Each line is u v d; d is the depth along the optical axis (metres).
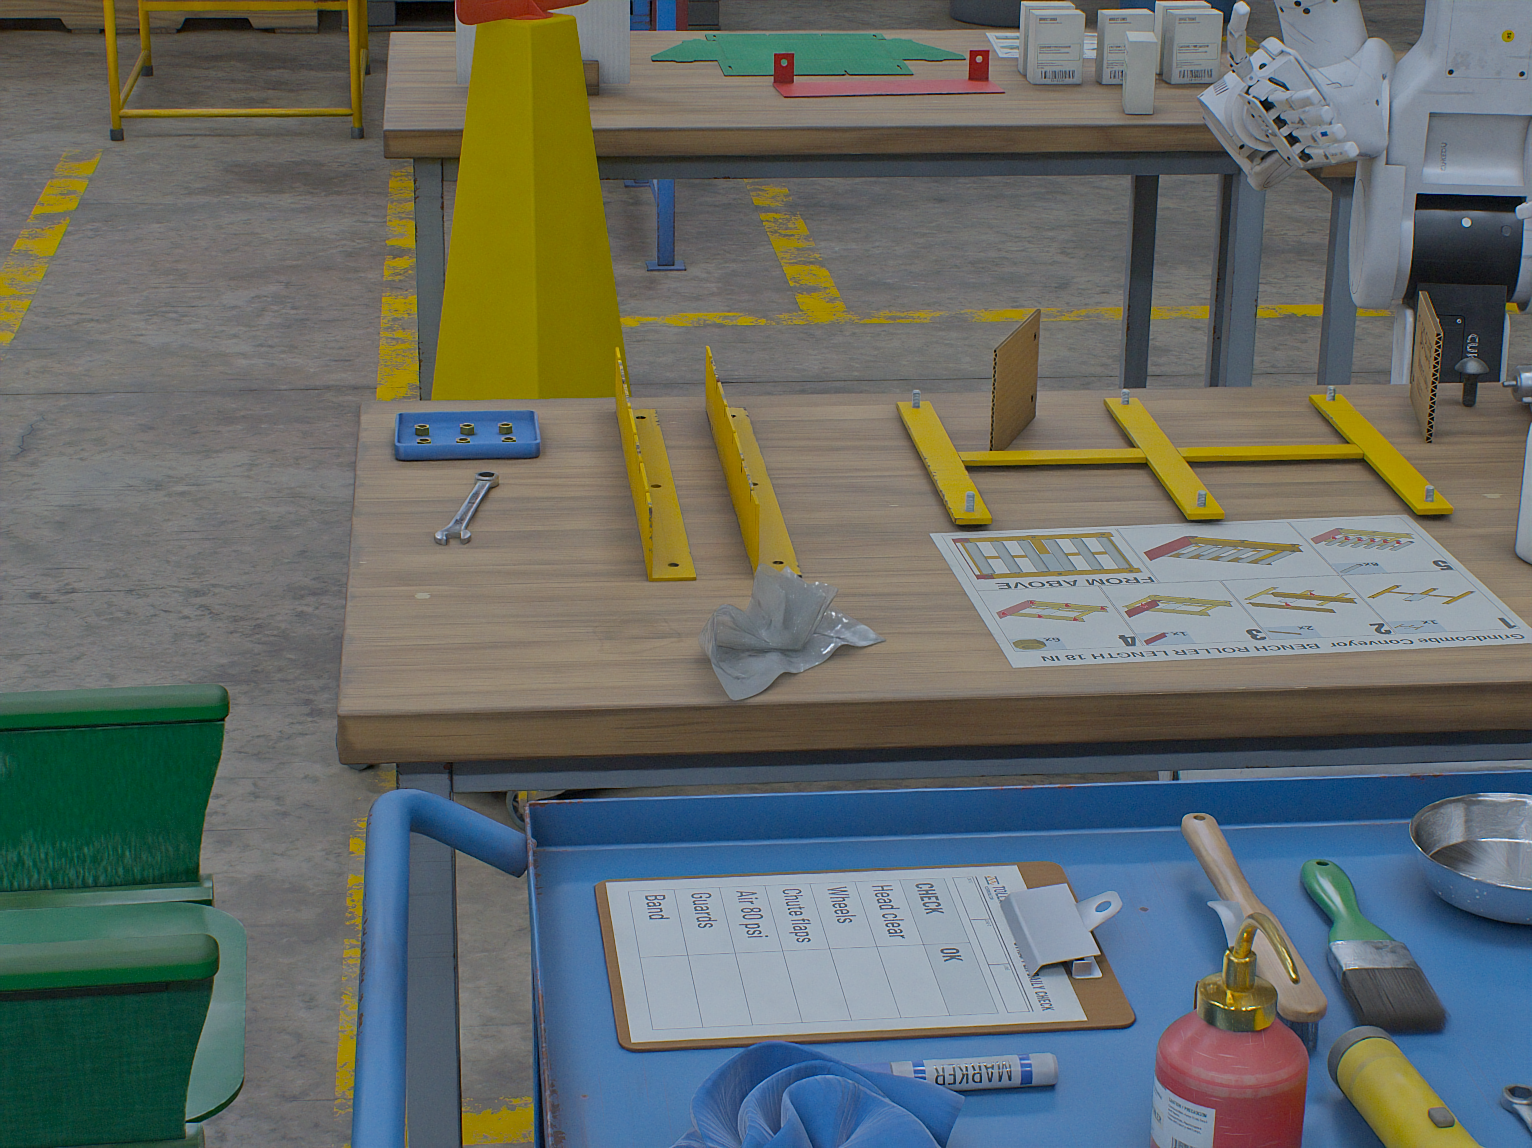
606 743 2.139
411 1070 2.248
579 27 4.302
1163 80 4.489
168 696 2.652
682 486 2.591
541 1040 1.714
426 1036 2.239
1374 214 3.179
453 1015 2.236
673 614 2.300
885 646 2.244
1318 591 2.368
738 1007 1.820
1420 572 2.413
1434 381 2.719
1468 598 2.358
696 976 1.856
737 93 4.345
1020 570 2.403
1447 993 1.858
